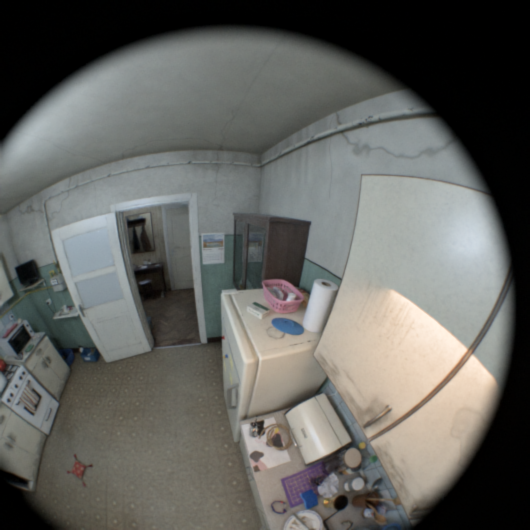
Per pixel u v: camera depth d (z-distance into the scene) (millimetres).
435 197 119
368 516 232
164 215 3152
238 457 1246
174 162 1209
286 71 205
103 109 299
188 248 3700
